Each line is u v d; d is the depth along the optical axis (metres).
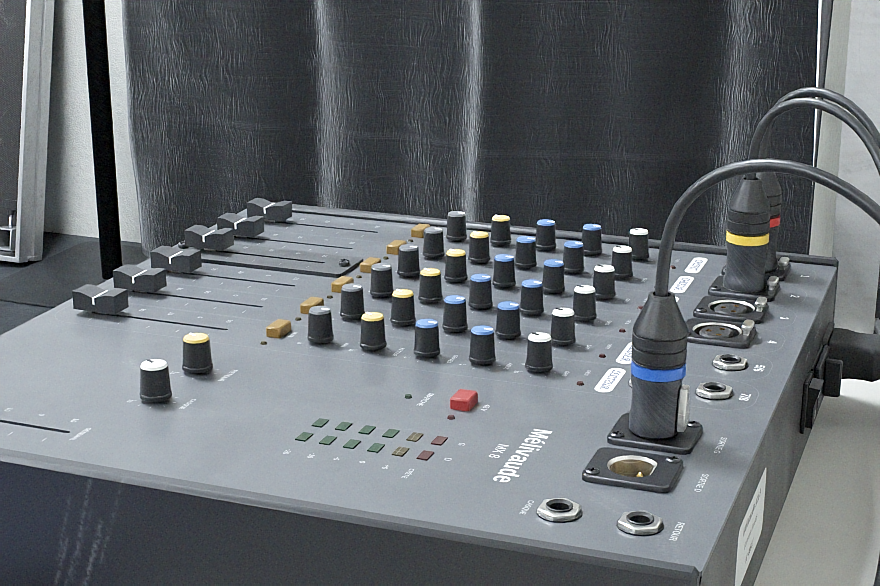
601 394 0.598
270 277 0.745
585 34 2.847
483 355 0.625
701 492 0.513
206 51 3.154
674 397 0.546
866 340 0.735
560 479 0.524
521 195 2.953
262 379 0.614
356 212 0.851
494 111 2.901
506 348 0.649
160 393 0.587
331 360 0.635
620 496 0.511
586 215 2.951
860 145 0.788
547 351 0.617
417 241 0.806
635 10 2.794
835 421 0.752
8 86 3.529
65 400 0.593
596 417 0.576
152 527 0.519
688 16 2.799
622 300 0.711
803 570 0.608
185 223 3.298
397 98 3.042
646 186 2.901
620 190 2.917
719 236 2.937
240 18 3.096
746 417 0.576
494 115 2.903
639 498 0.509
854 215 0.800
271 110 3.143
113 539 0.527
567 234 0.810
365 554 0.491
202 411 0.582
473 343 0.626
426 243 0.772
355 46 3.028
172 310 0.697
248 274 0.750
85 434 0.561
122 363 0.632
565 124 2.900
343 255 0.781
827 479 0.689
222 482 0.521
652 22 2.793
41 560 0.542
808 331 0.669
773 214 0.737
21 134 3.446
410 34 2.998
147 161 3.313
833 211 1.376
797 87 2.717
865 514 0.655
